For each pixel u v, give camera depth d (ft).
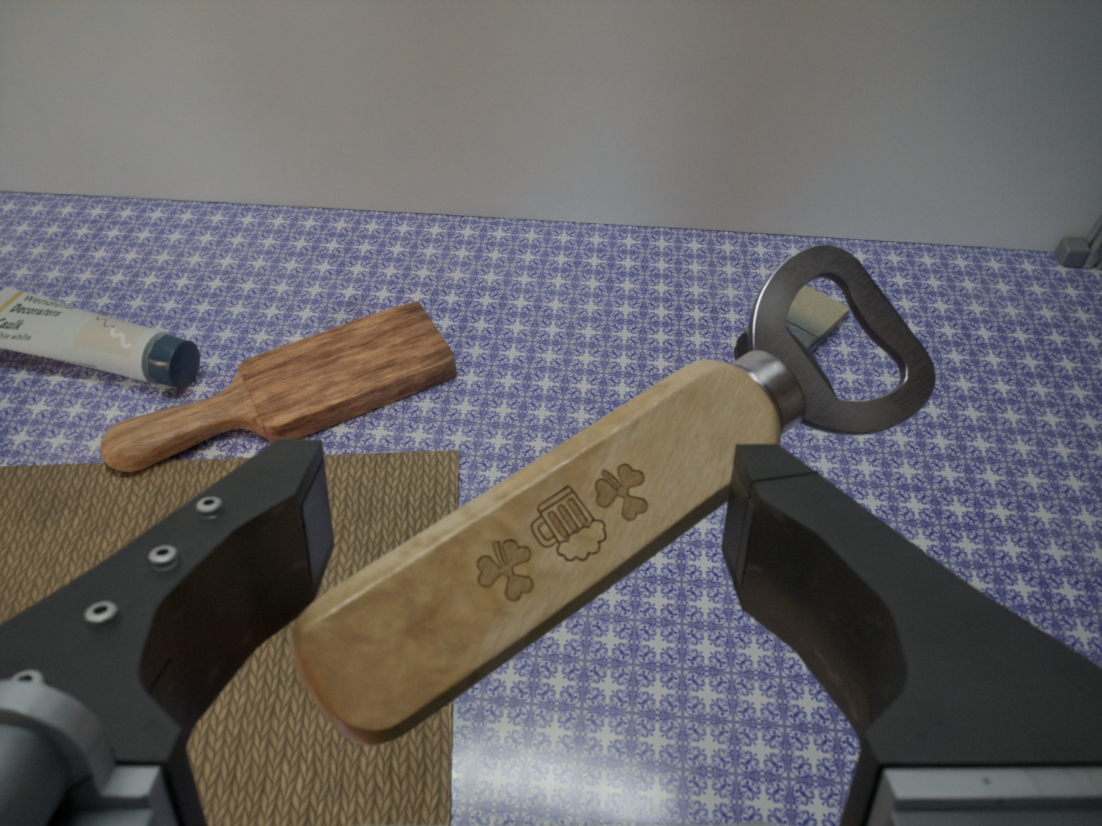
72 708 0.286
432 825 1.407
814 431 1.952
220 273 2.295
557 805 1.439
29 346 2.006
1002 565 1.731
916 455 1.909
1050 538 1.772
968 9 1.861
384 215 2.454
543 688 1.569
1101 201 2.213
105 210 2.472
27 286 2.264
